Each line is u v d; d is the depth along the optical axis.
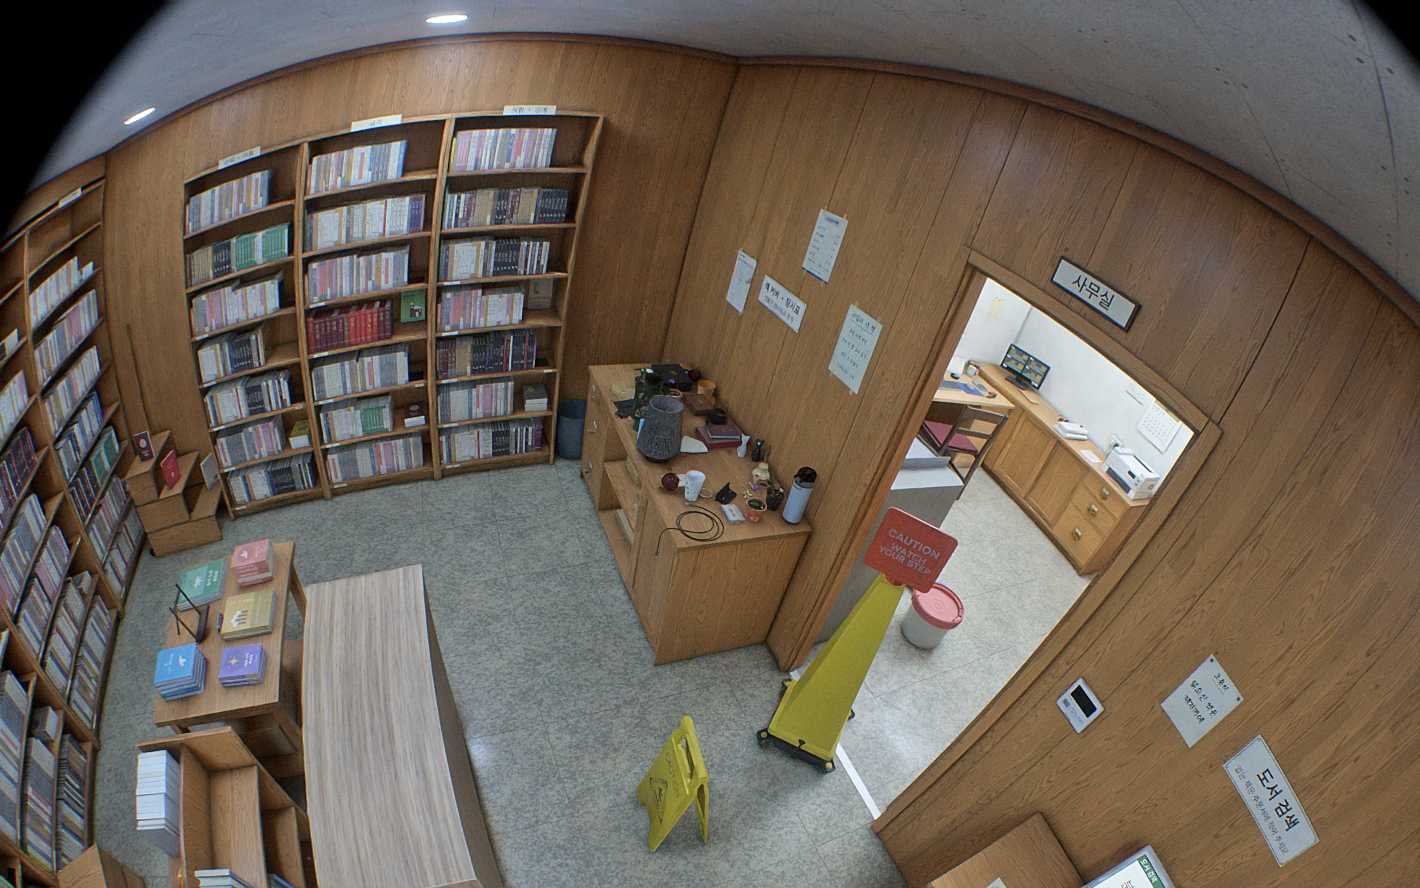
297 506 2.731
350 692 1.260
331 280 1.978
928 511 2.671
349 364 2.381
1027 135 1.164
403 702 1.303
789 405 2.525
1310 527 0.818
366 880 0.965
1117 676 1.363
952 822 2.014
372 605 1.461
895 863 2.354
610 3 1.125
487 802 2.068
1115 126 0.897
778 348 2.517
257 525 2.531
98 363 1.175
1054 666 1.555
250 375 2.185
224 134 1.018
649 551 2.585
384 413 2.721
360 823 1.050
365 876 0.970
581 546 3.171
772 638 3.000
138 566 1.947
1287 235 0.650
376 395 2.833
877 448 2.065
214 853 0.910
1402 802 0.562
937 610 3.222
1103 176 1.025
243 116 1.026
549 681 2.546
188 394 1.946
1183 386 1.049
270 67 0.842
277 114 1.181
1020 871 1.461
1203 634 1.116
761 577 2.622
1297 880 0.819
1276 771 0.922
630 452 2.557
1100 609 1.392
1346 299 0.576
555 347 3.101
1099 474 4.058
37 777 0.577
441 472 3.234
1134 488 3.888
